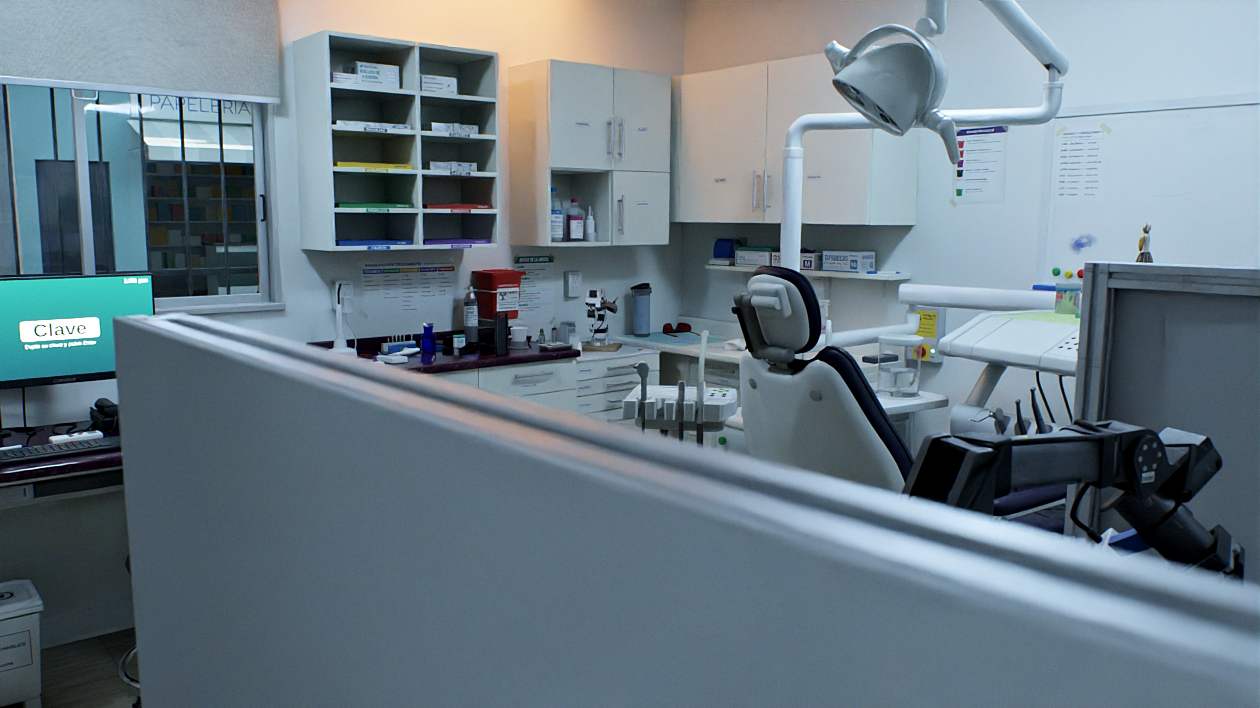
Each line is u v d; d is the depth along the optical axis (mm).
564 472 251
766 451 2272
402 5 3692
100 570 3221
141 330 558
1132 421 1531
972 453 963
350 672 369
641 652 233
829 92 3627
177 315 624
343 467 357
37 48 2894
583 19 4248
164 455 544
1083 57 3200
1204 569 1032
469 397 346
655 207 4250
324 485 372
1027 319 2727
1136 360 1518
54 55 2926
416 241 3561
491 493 279
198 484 499
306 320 3590
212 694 515
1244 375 1402
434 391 363
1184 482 1066
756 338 2131
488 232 3807
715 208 4141
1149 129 3049
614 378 4000
